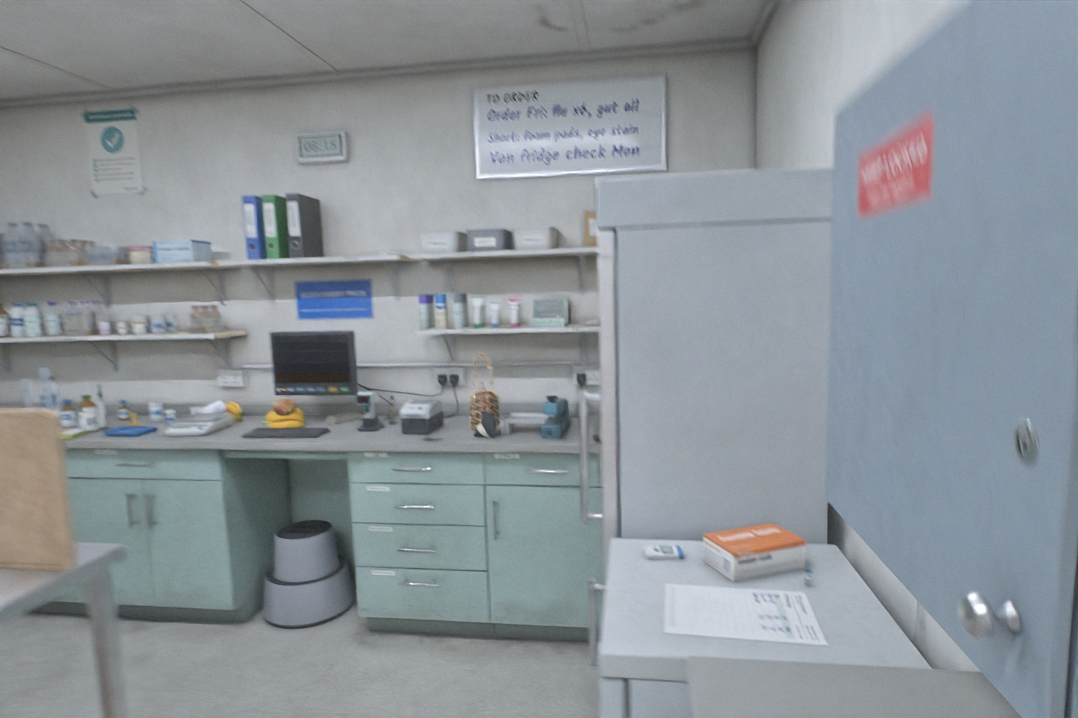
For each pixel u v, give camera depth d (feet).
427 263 10.404
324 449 8.887
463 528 8.860
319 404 10.925
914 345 2.049
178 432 9.530
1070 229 1.308
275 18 8.138
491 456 8.670
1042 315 1.401
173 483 9.431
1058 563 1.359
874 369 2.396
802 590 4.557
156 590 9.706
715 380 5.465
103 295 11.203
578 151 9.800
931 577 1.945
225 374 11.031
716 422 5.509
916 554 2.049
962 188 1.738
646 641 3.956
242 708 7.779
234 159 10.654
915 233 2.034
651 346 5.507
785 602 4.384
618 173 9.795
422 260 10.409
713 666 3.400
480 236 9.459
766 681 3.259
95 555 5.128
